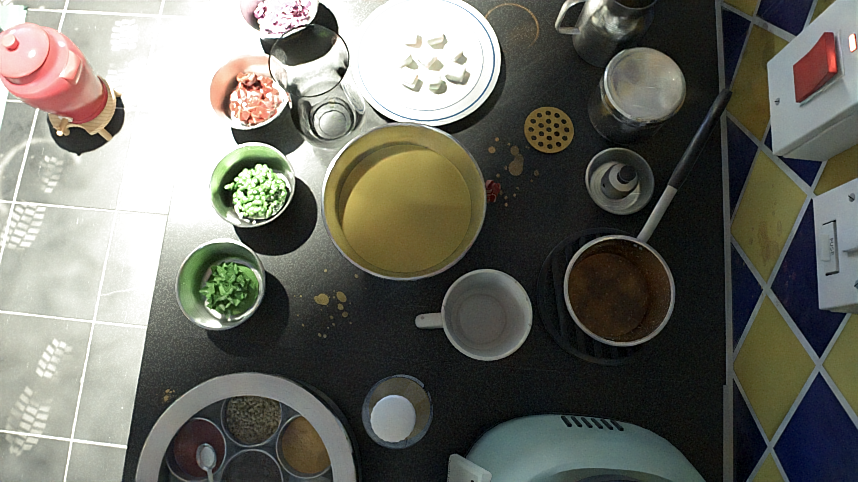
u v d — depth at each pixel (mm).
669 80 588
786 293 506
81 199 1572
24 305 1507
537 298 595
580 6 683
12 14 1695
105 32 1684
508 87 660
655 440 485
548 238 622
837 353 431
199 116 650
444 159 599
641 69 590
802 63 425
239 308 597
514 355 595
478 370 591
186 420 513
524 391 587
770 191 545
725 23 663
